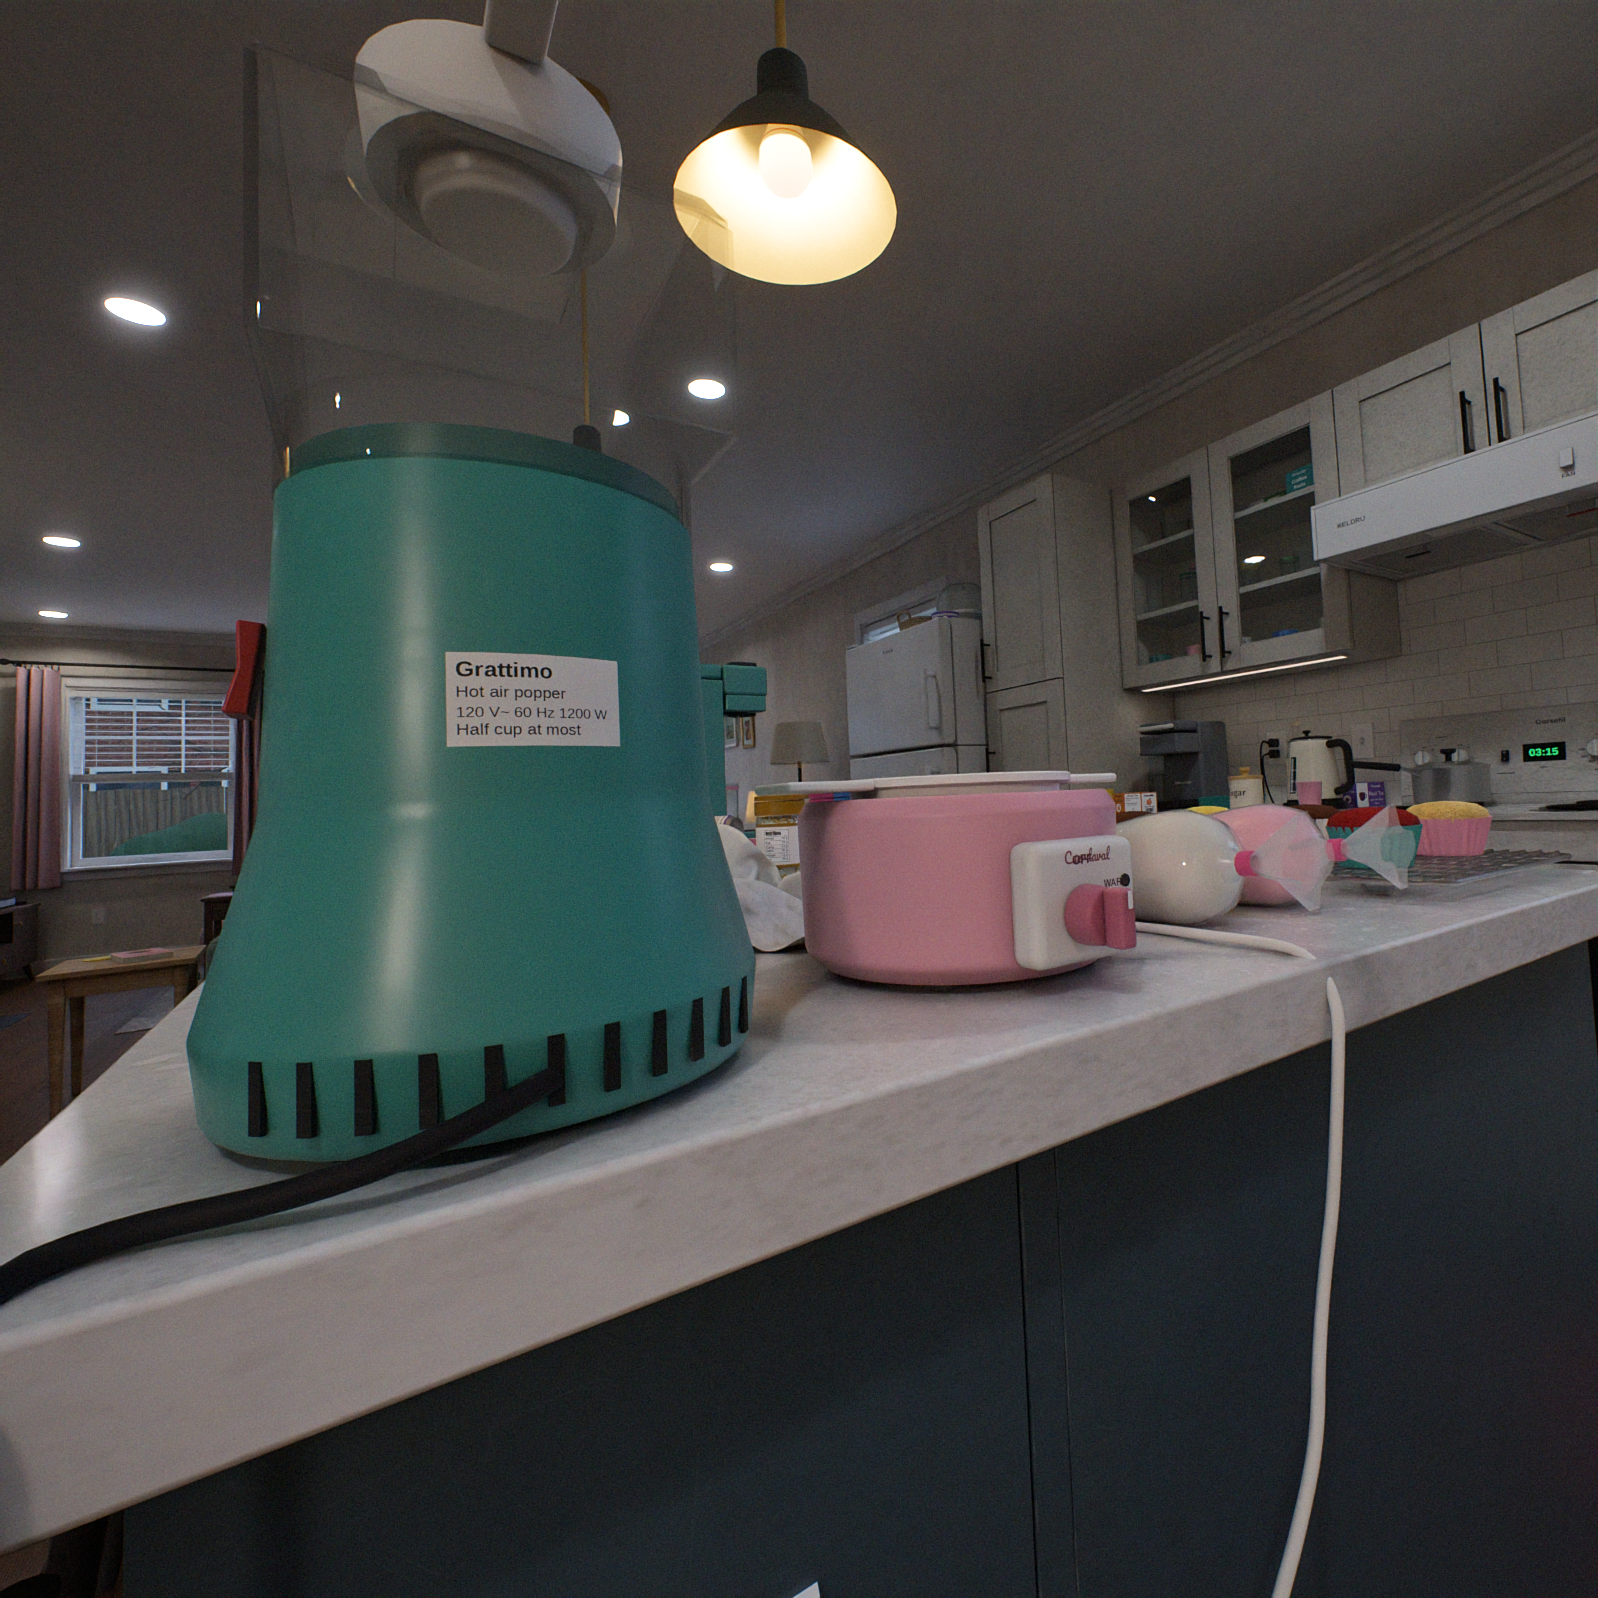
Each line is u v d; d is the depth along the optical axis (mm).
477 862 215
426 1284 178
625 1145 212
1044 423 3498
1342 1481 417
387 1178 199
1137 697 3044
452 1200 186
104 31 1607
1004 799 357
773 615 6374
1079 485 2944
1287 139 2008
